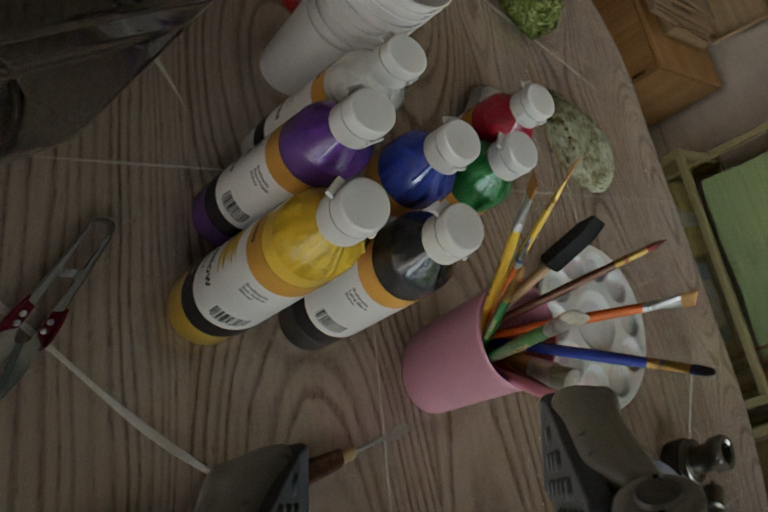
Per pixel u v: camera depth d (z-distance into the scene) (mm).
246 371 411
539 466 547
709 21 2400
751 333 2169
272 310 375
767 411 2032
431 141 431
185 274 398
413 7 469
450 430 500
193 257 419
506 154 470
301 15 491
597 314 501
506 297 403
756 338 1994
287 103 460
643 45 2142
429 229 394
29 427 323
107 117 421
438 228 389
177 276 407
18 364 326
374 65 429
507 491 512
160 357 379
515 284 391
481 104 542
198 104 472
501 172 475
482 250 618
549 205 482
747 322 2142
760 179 2133
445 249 388
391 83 432
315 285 360
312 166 382
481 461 507
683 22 2255
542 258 496
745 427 816
